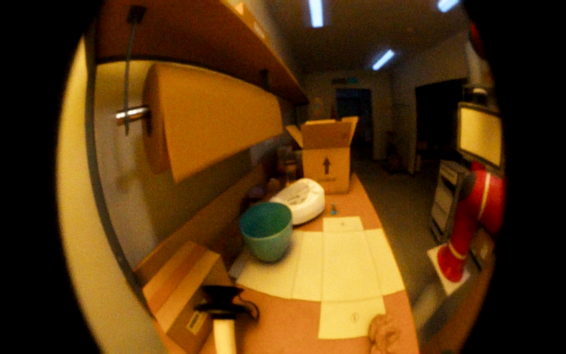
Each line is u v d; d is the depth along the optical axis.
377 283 0.249
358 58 2.618
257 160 0.977
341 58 2.797
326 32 1.792
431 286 0.222
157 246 0.261
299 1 1.119
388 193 2.175
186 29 0.189
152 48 0.160
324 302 0.262
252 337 0.206
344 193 0.718
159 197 0.299
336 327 0.199
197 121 0.188
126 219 0.172
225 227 0.586
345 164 0.676
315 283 0.316
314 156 0.712
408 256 0.934
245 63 0.506
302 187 0.613
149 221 0.254
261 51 0.437
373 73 3.245
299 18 1.468
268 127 0.477
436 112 2.344
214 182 0.565
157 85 0.117
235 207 0.672
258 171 0.931
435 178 1.949
